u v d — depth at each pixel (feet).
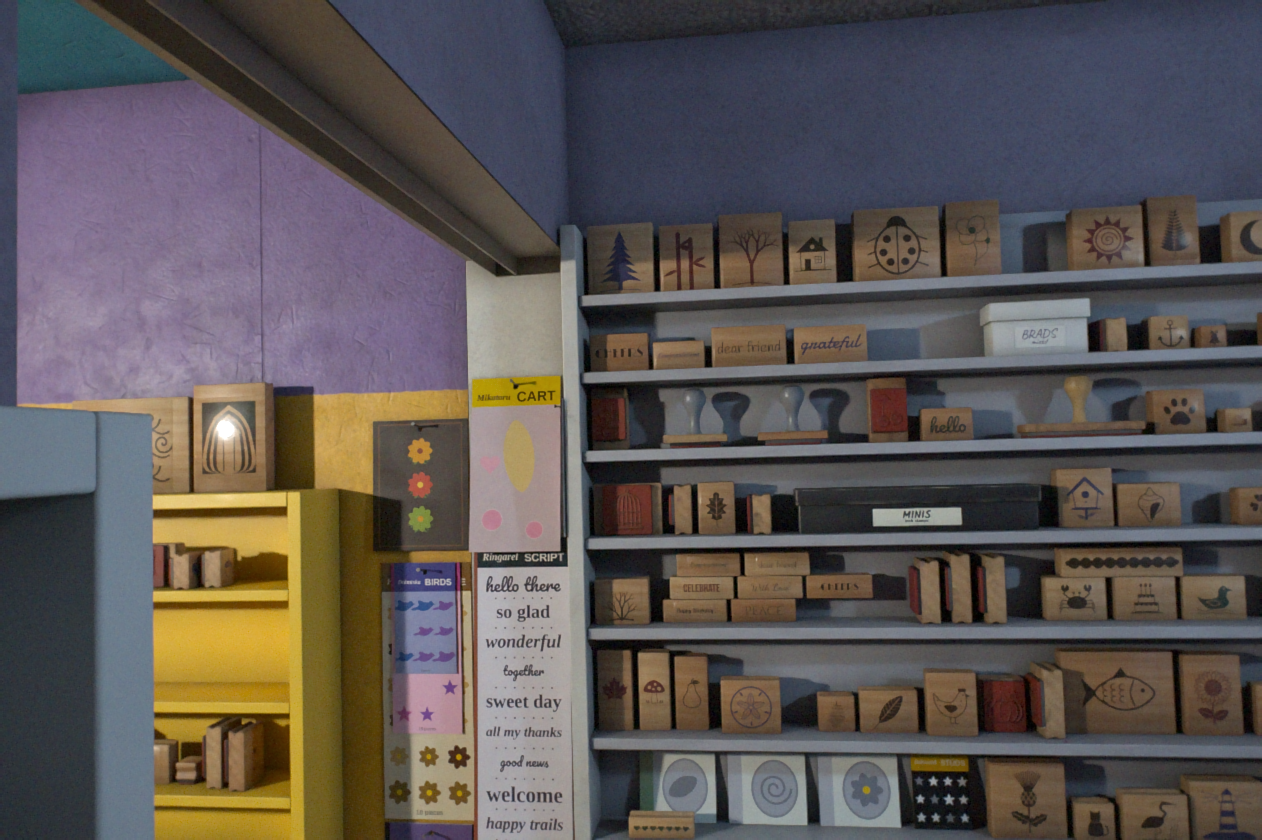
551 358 3.320
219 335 3.562
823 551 3.207
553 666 3.233
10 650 0.552
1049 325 2.978
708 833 3.091
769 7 3.159
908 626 2.981
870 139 3.269
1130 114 3.158
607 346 3.192
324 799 3.268
